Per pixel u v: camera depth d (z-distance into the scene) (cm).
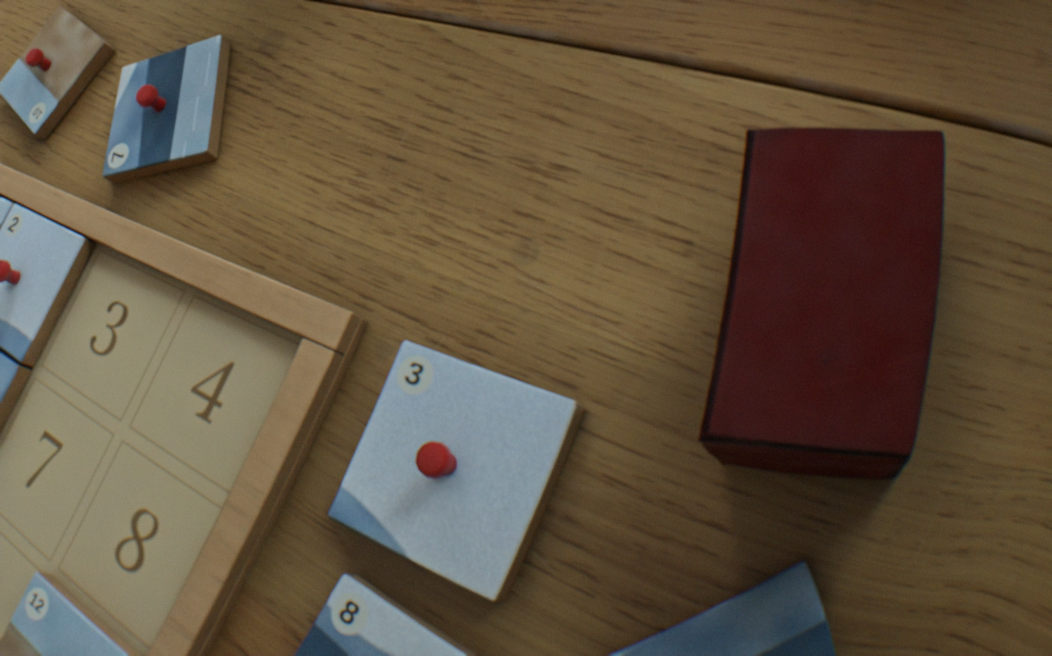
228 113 37.8
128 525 29.4
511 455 22.8
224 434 29.1
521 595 21.3
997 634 11.0
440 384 25.2
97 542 29.7
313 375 27.6
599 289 24.6
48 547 30.8
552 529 21.8
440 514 23.1
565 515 21.8
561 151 27.7
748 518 18.8
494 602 21.6
